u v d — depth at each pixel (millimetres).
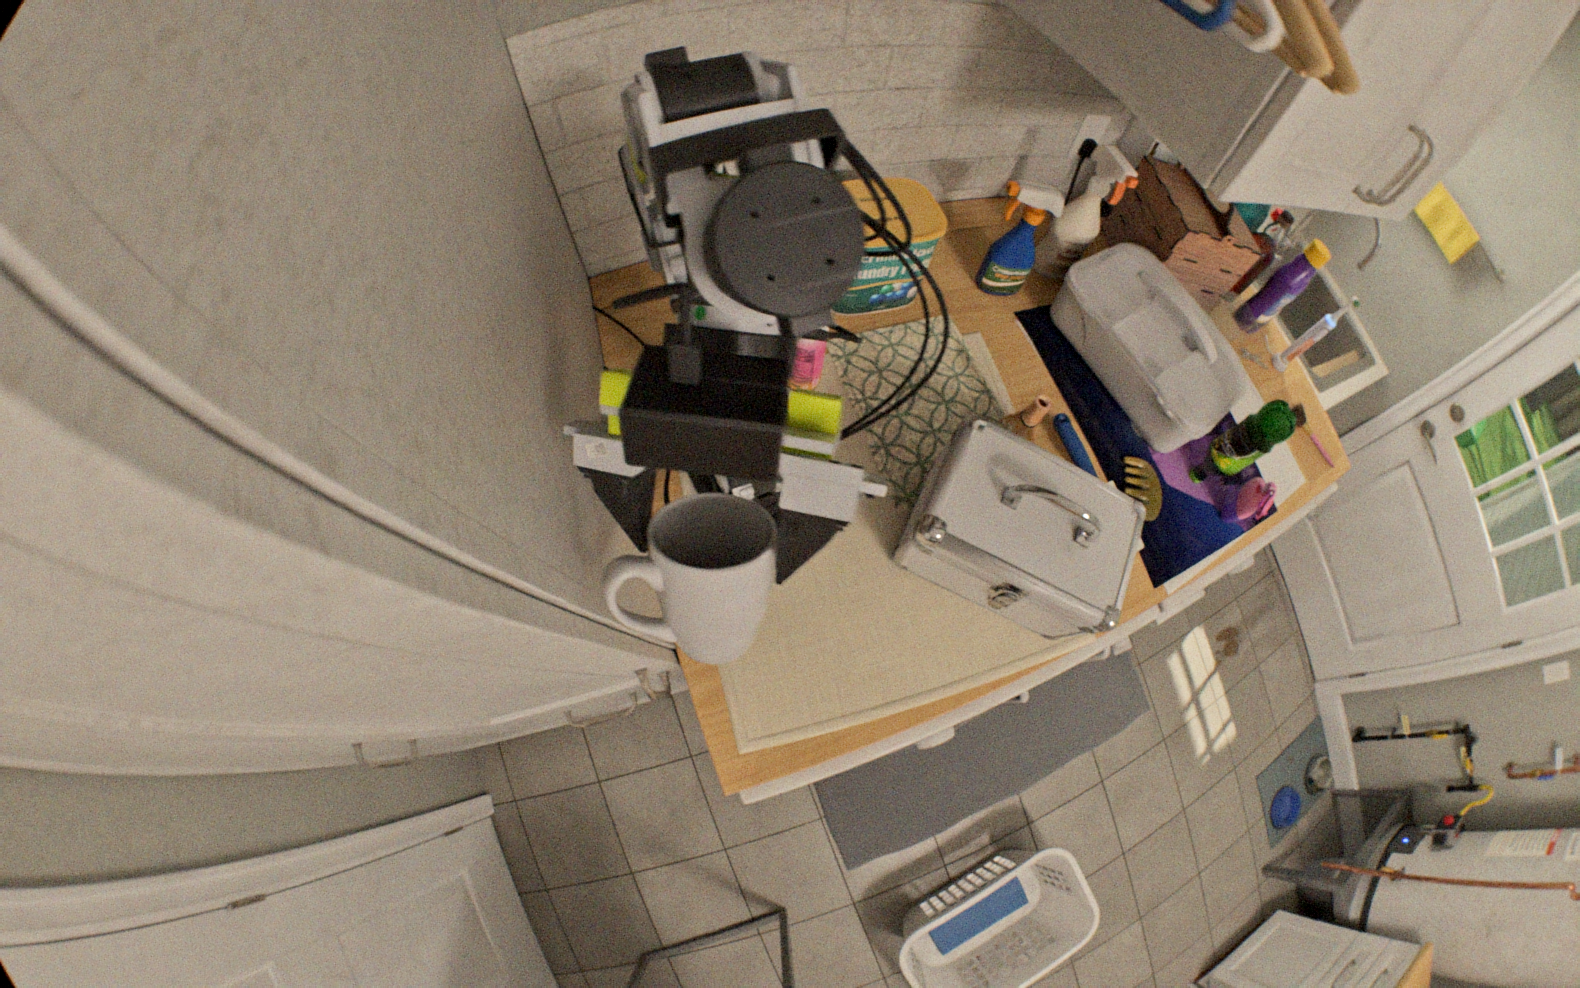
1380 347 1121
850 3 500
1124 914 1371
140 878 229
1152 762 1562
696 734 1545
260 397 83
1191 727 1605
